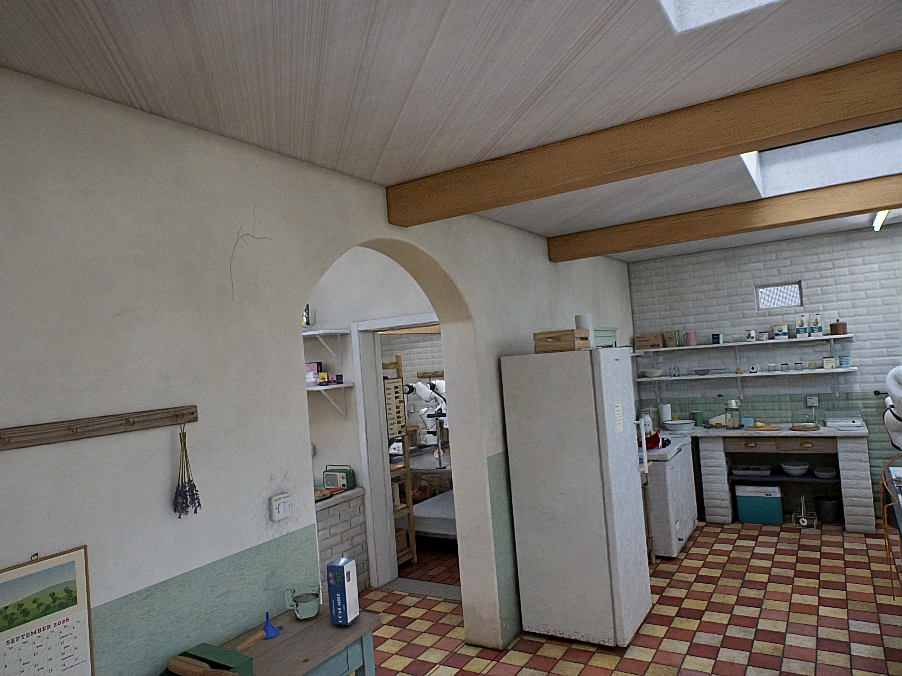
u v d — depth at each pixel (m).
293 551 2.335
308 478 2.433
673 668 3.282
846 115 2.036
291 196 2.484
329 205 2.672
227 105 1.969
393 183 2.980
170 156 2.031
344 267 4.932
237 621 2.099
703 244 5.759
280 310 2.382
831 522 5.506
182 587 1.938
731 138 2.218
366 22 1.554
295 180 2.510
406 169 2.777
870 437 5.537
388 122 2.215
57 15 1.422
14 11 1.394
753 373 5.816
